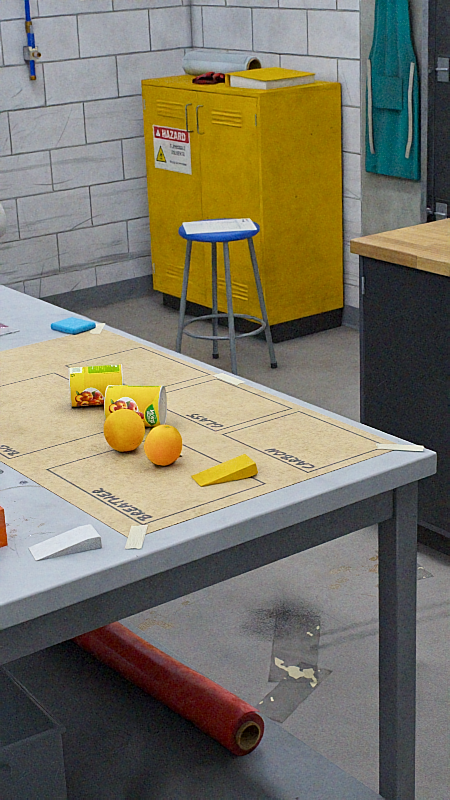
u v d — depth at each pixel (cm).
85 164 646.7
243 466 220.7
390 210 578.4
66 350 292.7
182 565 204.7
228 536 204.9
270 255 582.8
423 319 370.1
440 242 376.3
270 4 611.3
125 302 673.5
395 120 558.0
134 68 649.9
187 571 205.6
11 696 257.5
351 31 572.3
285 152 573.9
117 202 662.7
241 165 579.0
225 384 266.7
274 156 570.9
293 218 585.5
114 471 226.0
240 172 580.7
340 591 373.9
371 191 585.4
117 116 650.8
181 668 278.5
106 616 198.3
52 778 242.0
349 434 238.0
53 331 307.4
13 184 626.3
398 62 549.4
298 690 326.5
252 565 213.5
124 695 286.5
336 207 598.8
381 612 239.3
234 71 604.9
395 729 243.9
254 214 579.5
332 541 404.2
